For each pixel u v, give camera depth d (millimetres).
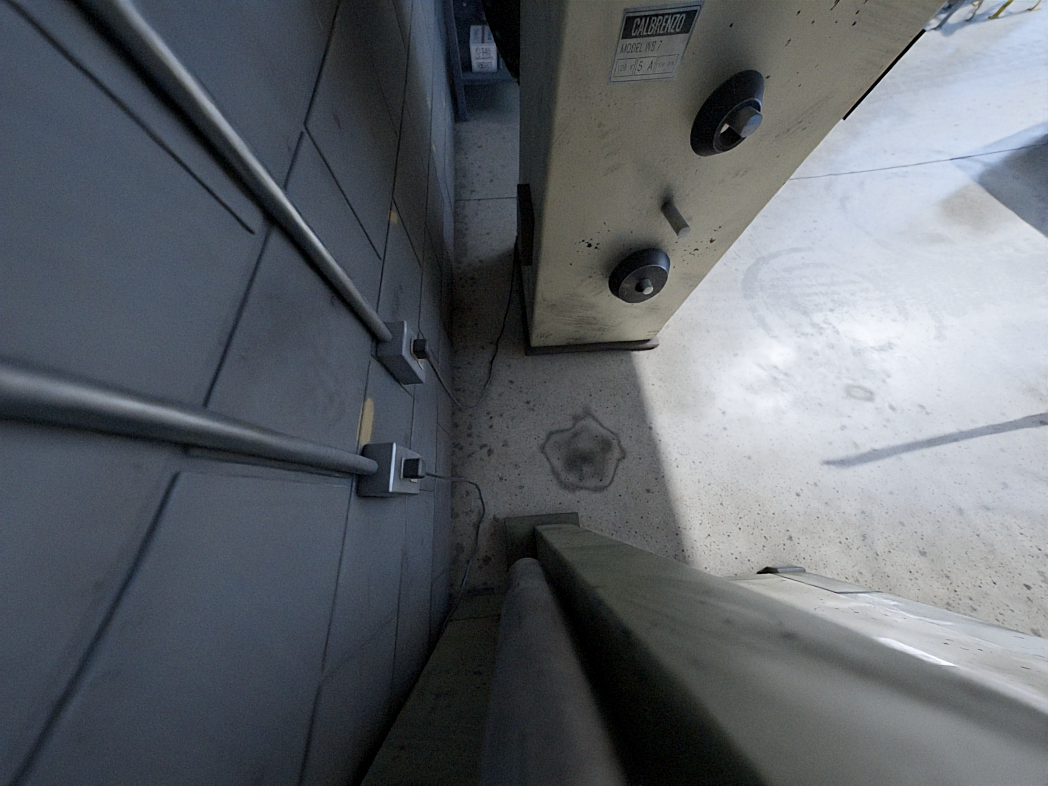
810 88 456
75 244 151
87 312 151
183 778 185
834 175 1552
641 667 127
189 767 188
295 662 263
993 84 1794
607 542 429
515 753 110
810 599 610
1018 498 931
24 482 132
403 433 552
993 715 94
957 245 1341
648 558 302
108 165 166
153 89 193
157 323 176
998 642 473
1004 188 1470
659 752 117
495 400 1054
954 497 928
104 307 157
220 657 202
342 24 452
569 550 385
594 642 209
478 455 975
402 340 464
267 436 215
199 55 225
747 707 92
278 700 246
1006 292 1235
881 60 443
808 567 849
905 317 1194
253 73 270
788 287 1262
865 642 128
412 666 525
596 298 862
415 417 627
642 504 913
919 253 1328
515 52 817
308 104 350
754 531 884
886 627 495
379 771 288
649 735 125
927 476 952
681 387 1074
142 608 165
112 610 157
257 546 230
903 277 1276
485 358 1125
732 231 676
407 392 598
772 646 125
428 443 711
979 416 1031
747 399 1055
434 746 307
